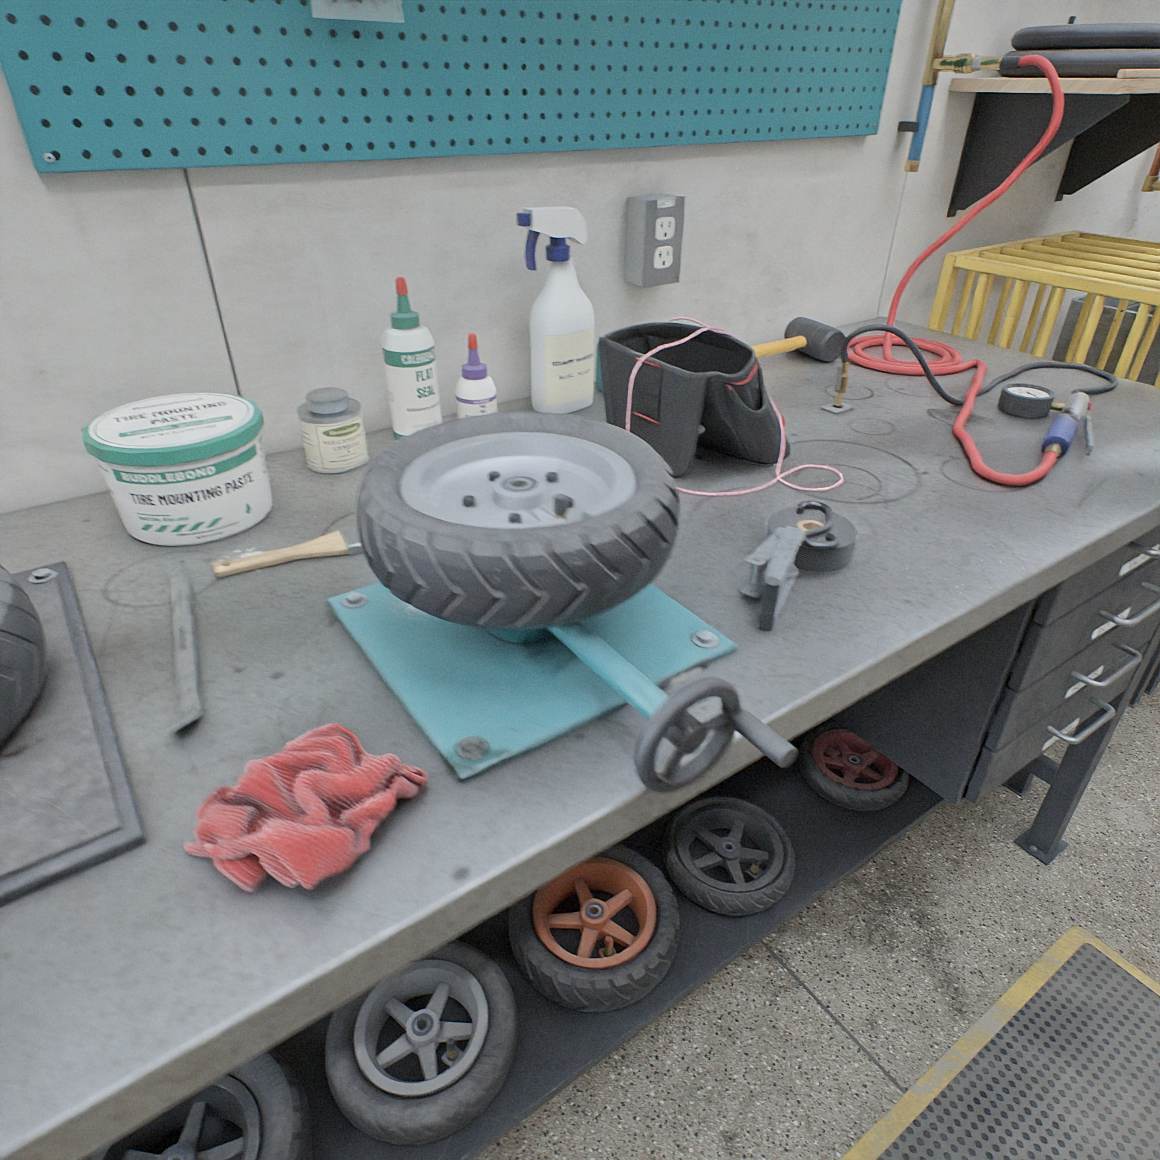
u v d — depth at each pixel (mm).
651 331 1008
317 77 831
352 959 435
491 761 545
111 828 487
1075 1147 1144
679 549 804
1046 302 1949
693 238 1234
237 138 814
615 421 978
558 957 1097
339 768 522
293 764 530
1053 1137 1154
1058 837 1561
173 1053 391
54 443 858
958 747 1101
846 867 1301
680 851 1270
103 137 753
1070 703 1181
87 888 468
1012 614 972
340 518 852
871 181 1407
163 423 787
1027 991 1336
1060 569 809
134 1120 393
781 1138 1156
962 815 1659
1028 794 1710
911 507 887
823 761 1455
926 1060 1249
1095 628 1083
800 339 1326
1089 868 1554
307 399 917
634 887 1198
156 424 785
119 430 771
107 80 737
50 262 788
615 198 1122
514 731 569
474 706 591
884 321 1552
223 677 629
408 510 541
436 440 660
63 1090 377
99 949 436
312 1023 1082
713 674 638
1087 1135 1157
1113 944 1420
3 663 526
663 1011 1109
